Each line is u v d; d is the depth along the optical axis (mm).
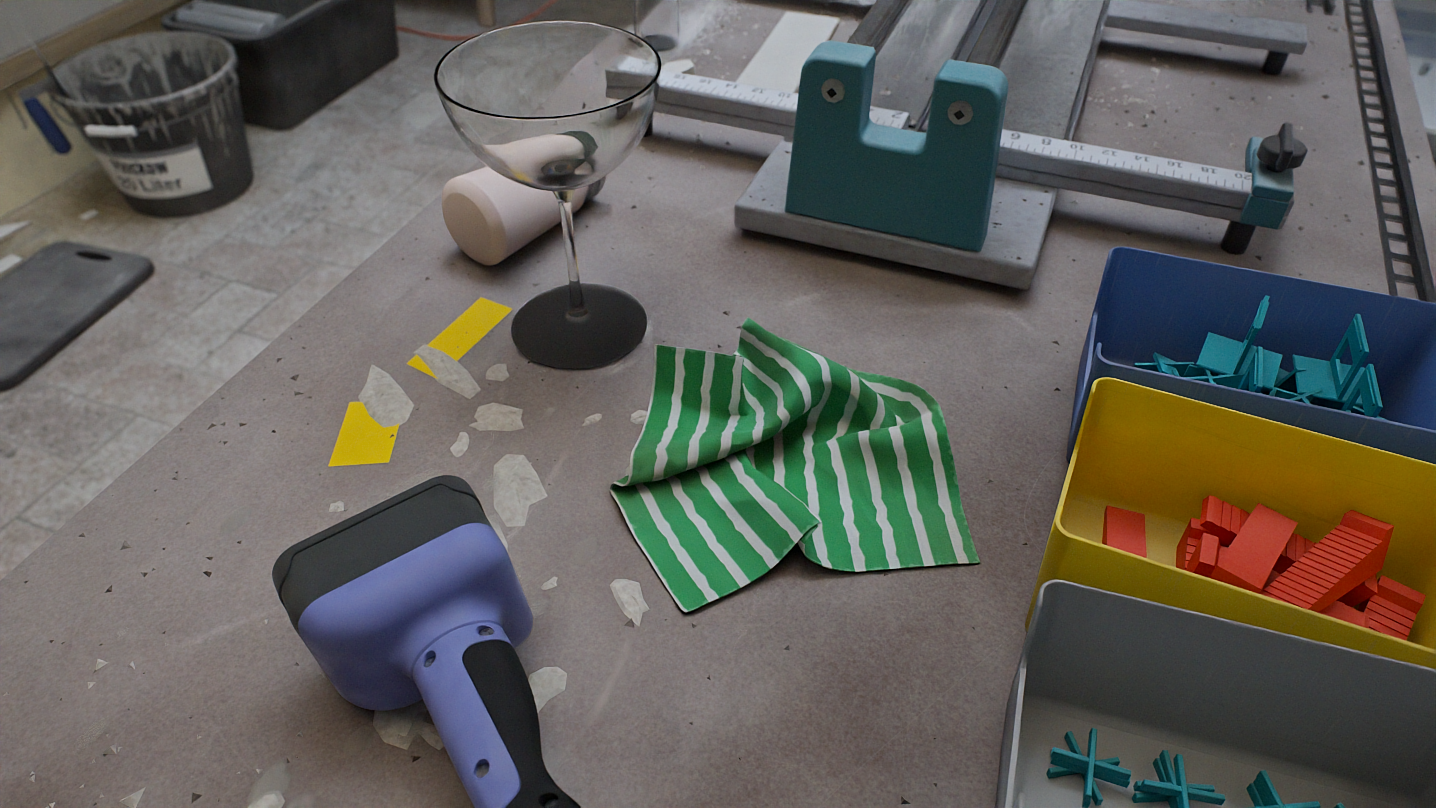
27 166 2171
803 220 624
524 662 420
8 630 432
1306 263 632
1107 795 374
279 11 2599
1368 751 364
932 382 550
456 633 363
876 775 384
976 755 390
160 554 462
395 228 2112
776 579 452
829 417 521
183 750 391
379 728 398
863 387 508
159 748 392
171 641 428
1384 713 349
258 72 2300
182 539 469
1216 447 436
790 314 594
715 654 423
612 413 532
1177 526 468
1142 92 808
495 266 630
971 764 387
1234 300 511
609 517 479
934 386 547
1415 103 793
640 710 404
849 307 599
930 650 424
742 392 520
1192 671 366
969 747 392
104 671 417
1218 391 436
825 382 499
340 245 2066
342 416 530
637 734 396
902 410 525
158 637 429
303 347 572
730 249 644
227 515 480
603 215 674
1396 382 507
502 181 603
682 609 436
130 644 427
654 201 687
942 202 582
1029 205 634
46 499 1554
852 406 513
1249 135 755
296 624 361
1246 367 497
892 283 617
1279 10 931
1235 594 357
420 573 363
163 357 1804
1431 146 2169
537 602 443
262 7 2547
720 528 469
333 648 359
